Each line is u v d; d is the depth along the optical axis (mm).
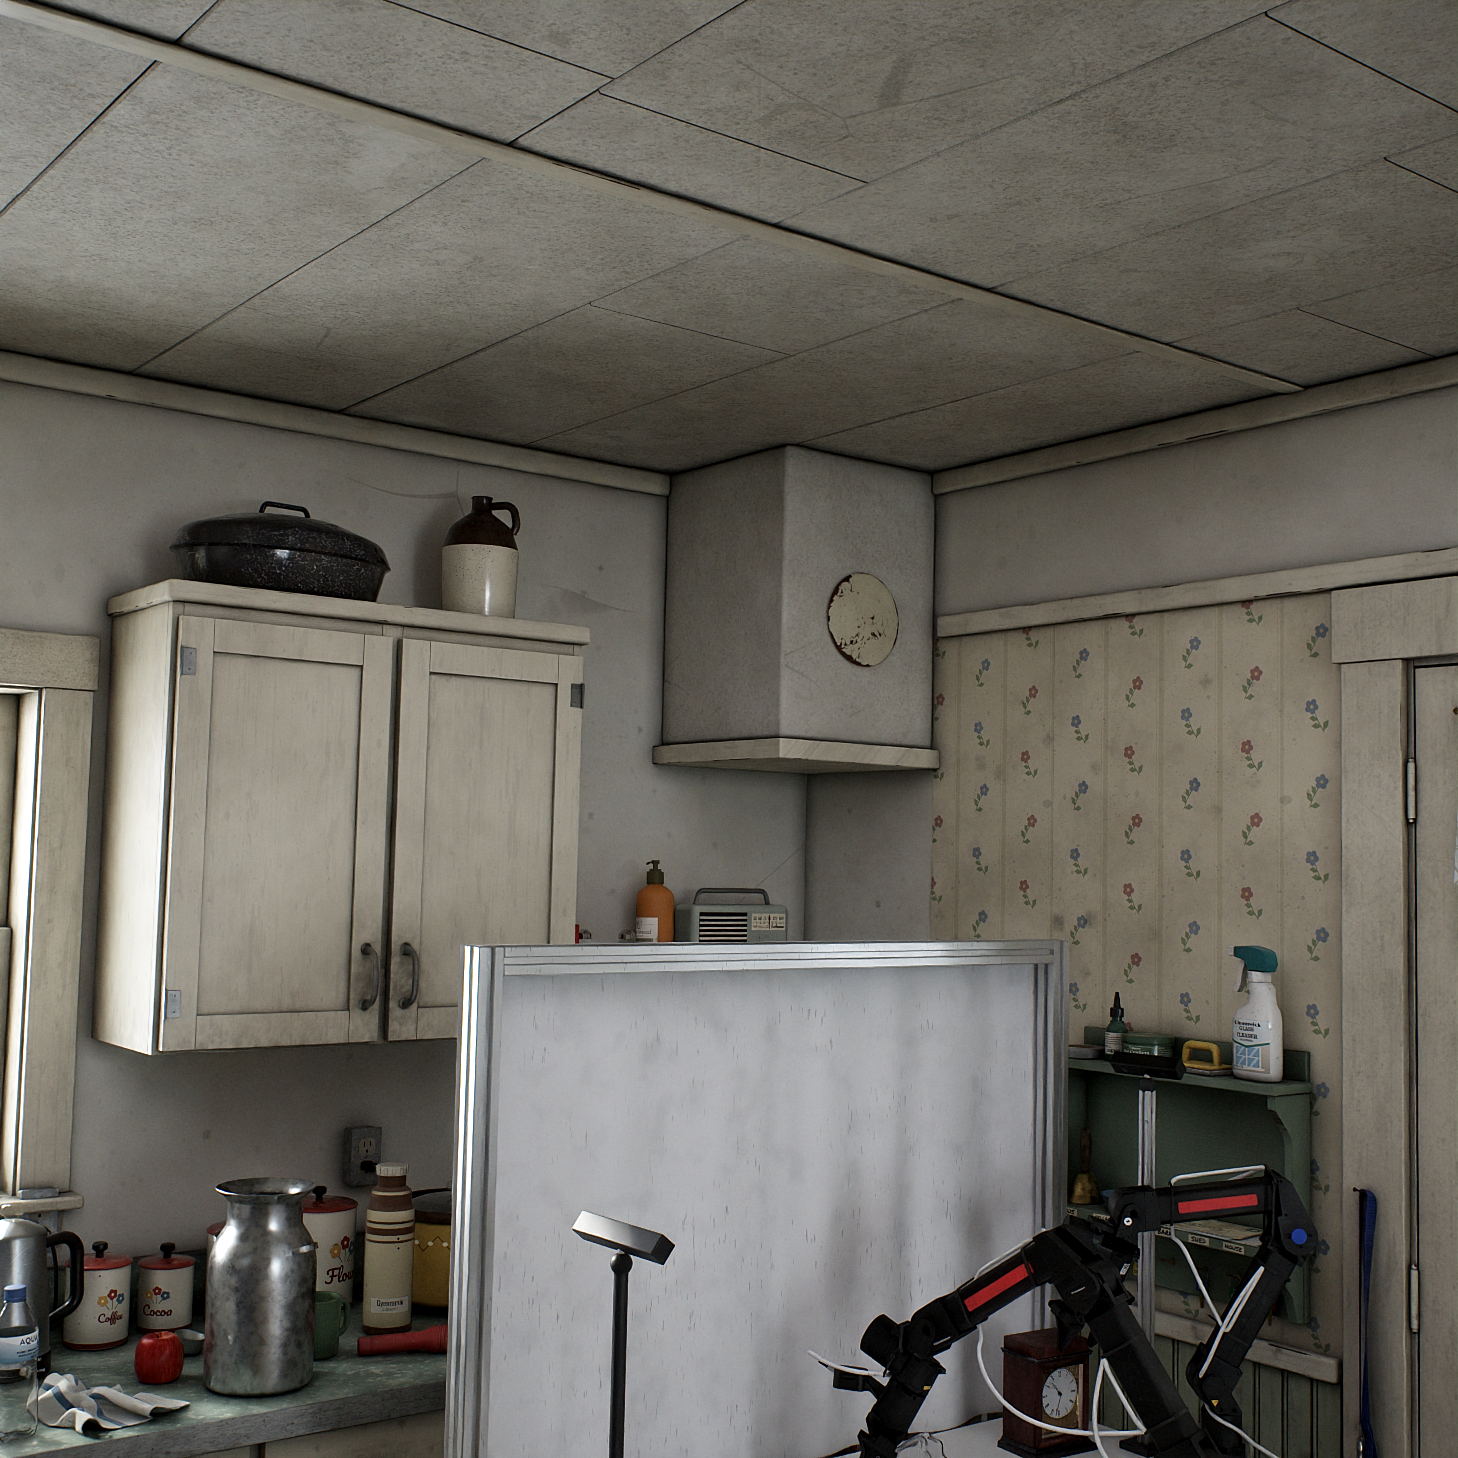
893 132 2049
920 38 1814
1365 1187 2881
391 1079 3432
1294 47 1813
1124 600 3361
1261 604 3137
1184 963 3219
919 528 3780
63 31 1827
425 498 3536
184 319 2839
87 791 3087
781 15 1772
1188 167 2130
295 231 2427
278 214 2363
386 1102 3424
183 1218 3173
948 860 3718
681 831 3881
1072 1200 3265
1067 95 1940
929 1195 2964
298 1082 3317
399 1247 3035
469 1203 2393
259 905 2958
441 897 3165
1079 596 3478
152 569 3193
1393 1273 2832
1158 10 1743
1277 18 1753
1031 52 1839
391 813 3128
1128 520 3392
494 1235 2411
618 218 2345
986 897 3623
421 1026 3121
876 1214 2897
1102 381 3072
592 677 3758
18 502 3056
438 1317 3155
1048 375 3050
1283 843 3069
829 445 3591
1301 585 3052
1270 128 2012
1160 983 3259
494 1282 2467
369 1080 3404
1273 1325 3023
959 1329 2513
